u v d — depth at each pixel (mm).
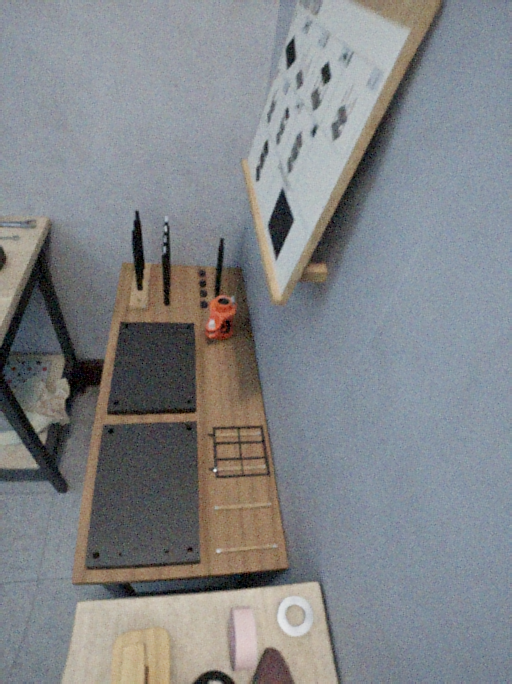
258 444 865
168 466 764
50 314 1319
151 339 993
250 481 806
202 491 779
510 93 228
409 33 299
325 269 529
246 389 961
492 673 247
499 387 237
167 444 795
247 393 954
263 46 844
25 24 785
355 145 366
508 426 229
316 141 456
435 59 294
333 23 443
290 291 495
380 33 340
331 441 515
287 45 610
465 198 266
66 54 816
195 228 1198
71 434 1572
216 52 844
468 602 258
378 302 392
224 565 694
